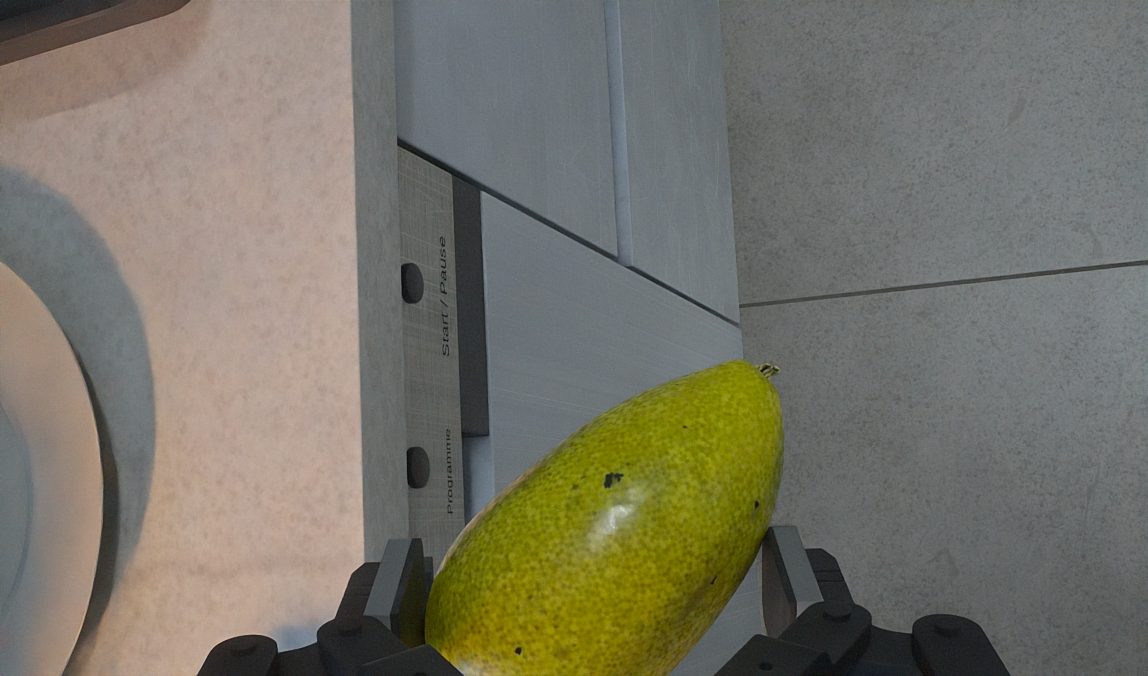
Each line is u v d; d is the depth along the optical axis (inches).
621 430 10.55
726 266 50.12
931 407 53.06
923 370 53.34
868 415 53.94
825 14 56.54
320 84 22.70
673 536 10.14
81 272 24.15
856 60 55.81
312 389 22.06
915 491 52.92
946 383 52.96
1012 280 52.48
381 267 22.81
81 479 22.60
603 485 10.25
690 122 47.06
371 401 22.04
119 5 21.78
